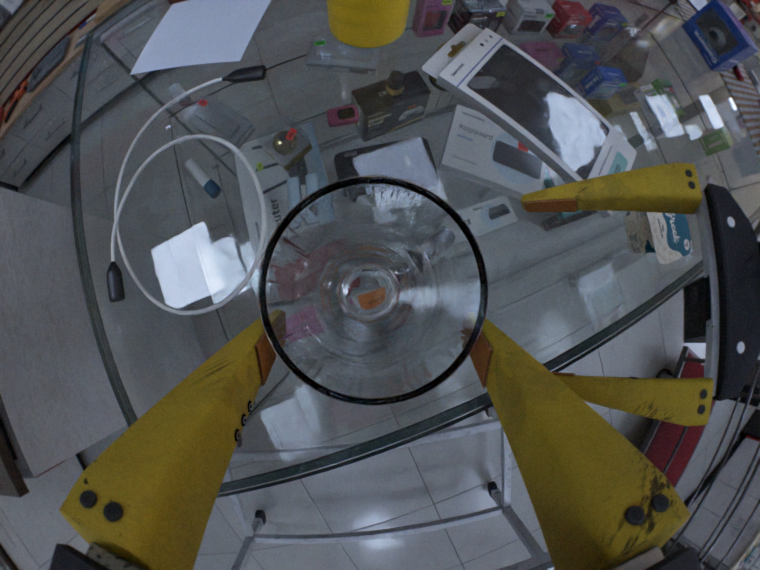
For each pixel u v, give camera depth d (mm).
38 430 324
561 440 61
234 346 100
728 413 1378
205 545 1168
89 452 1132
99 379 572
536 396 77
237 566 802
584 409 70
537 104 259
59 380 437
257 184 251
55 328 471
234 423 82
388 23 225
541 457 65
